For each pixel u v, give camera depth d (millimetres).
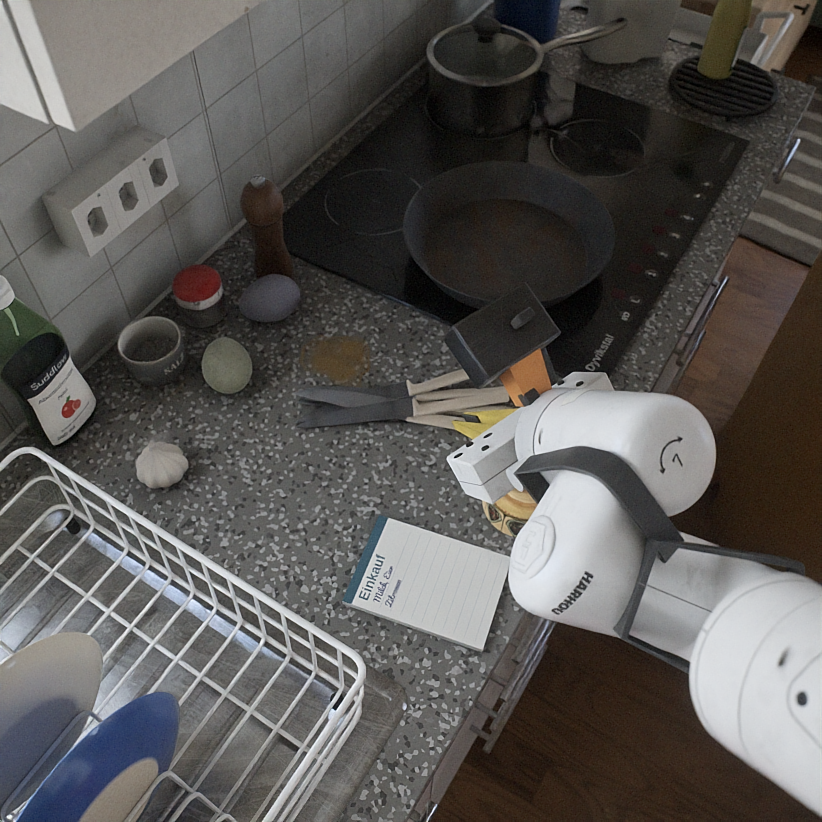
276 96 1107
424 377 1000
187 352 1026
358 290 1088
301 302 1075
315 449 939
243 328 1049
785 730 300
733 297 2322
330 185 1207
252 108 1074
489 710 1145
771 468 1585
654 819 1522
